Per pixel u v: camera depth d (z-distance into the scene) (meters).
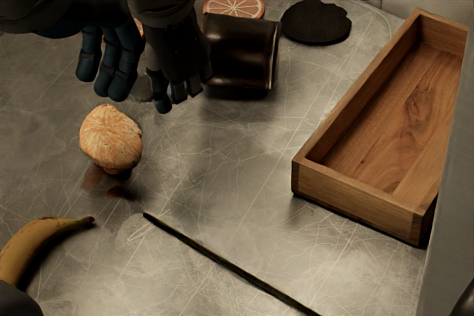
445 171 0.457
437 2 1.360
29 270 1.053
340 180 1.104
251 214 1.132
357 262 1.102
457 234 0.477
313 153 1.143
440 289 0.508
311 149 1.132
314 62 1.305
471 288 0.445
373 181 1.164
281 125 1.226
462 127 0.434
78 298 1.037
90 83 1.246
